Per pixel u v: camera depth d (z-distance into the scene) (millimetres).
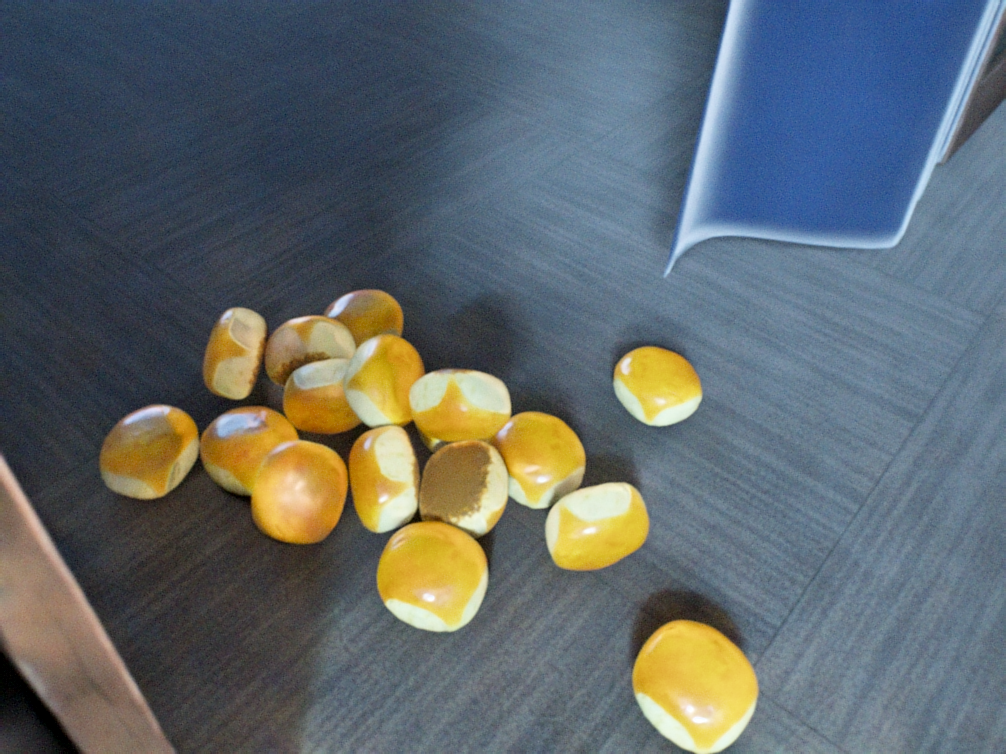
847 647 586
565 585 618
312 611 599
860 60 694
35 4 1384
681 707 511
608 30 1348
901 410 751
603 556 598
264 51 1269
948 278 892
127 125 1099
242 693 555
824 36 689
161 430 657
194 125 1102
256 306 840
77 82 1185
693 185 733
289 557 631
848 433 730
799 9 681
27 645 248
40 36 1294
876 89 706
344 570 624
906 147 737
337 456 636
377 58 1258
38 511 657
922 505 676
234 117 1119
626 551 602
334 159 1046
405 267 890
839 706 556
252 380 721
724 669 523
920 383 777
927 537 653
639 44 1311
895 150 739
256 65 1234
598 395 759
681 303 855
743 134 753
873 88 706
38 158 1036
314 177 1015
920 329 832
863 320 840
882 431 733
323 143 1074
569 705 553
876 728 545
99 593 607
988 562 638
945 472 701
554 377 774
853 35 683
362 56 1262
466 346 803
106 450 650
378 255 904
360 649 579
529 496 648
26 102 1140
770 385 771
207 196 981
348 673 566
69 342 797
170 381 762
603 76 1227
